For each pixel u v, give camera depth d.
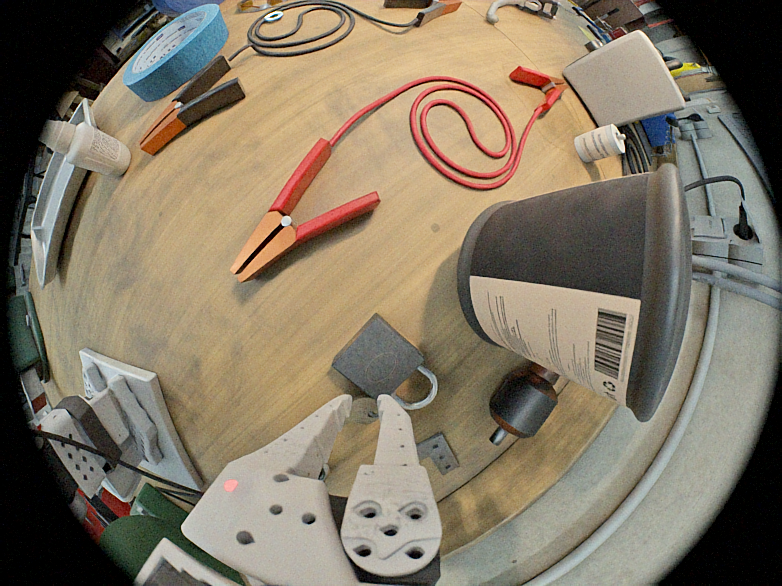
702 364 0.067
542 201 0.073
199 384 0.117
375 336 0.125
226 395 0.123
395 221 0.134
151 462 0.079
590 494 0.099
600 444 0.131
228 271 0.114
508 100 0.138
